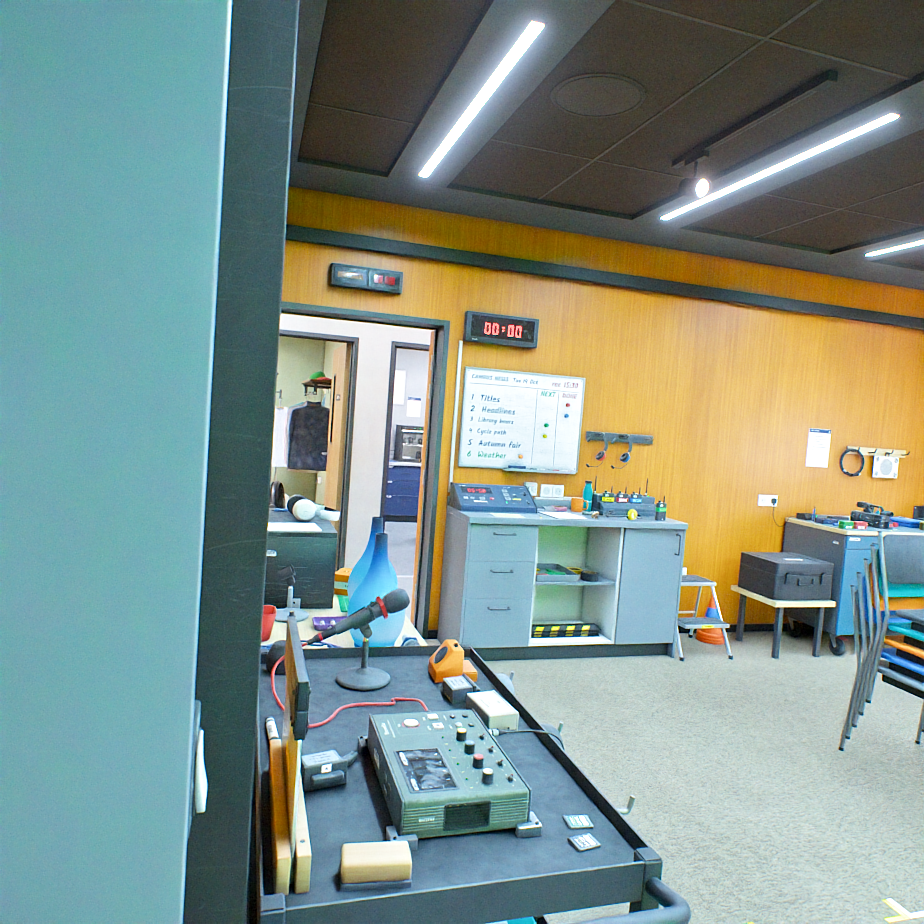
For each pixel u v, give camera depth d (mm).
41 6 469
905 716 3856
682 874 2326
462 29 2371
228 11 502
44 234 479
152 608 518
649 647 4572
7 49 465
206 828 693
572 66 2561
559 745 1279
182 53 495
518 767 1236
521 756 1278
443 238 4416
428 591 4557
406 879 902
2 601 489
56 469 492
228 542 679
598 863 981
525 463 4675
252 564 687
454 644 1627
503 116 2961
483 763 1097
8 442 482
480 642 4165
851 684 4311
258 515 685
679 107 2820
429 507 4572
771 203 3876
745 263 5074
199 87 500
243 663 691
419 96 2894
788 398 5274
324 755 1159
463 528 4167
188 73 497
